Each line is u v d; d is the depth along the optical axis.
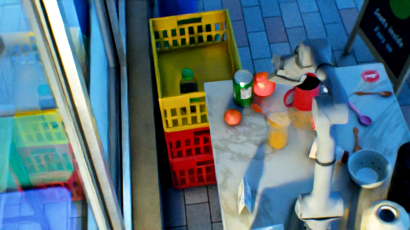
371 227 1.729
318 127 1.510
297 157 2.004
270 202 1.906
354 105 2.124
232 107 2.147
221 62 2.771
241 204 1.874
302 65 1.726
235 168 1.990
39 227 2.130
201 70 2.747
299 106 2.109
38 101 2.496
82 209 2.524
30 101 2.497
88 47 2.996
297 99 2.092
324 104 1.474
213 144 2.054
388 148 2.007
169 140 2.588
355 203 1.888
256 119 2.109
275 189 1.934
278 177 1.961
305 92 2.051
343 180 1.941
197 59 2.790
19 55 2.662
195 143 2.743
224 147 2.044
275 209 1.890
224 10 2.700
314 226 1.778
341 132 2.056
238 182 1.957
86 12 3.067
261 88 2.111
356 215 1.862
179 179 2.793
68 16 2.712
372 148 2.010
